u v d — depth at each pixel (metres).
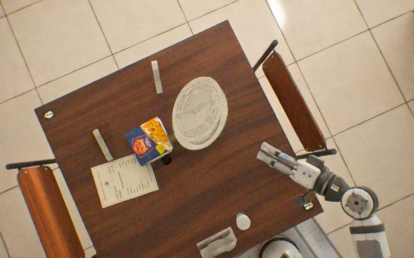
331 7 1.912
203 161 1.087
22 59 1.885
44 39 1.895
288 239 1.163
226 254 1.062
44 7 1.912
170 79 1.112
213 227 1.069
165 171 1.085
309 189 0.721
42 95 1.867
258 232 1.068
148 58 1.118
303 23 1.903
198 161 1.087
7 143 1.843
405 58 1.885
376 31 1.899
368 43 1.893
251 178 1.083
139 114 1.101
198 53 1.119
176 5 1.913
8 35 1.897
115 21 1.904
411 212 1.810
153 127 1.058
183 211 1.073
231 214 1.073
